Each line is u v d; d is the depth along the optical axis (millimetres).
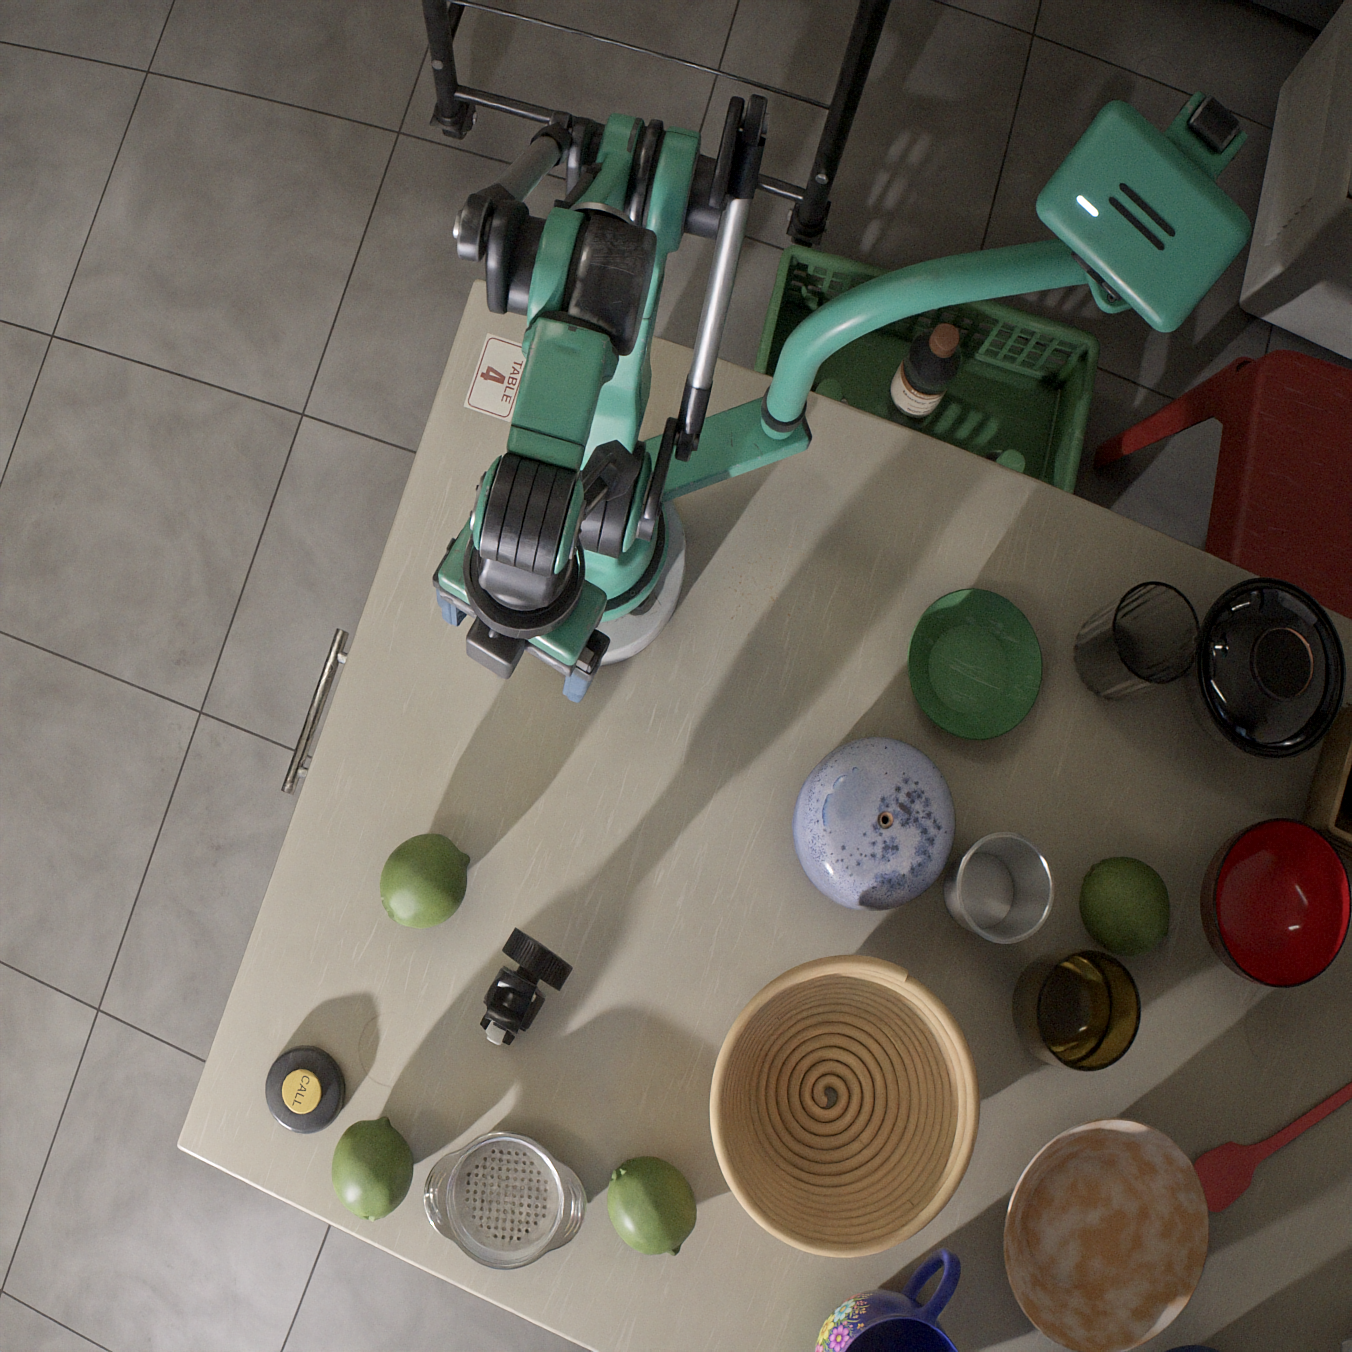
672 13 1761
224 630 1939
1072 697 960
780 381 864
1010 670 971
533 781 1090
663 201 700
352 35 1904
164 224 1985
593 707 1077
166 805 1957
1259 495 1148
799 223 1595
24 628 2032
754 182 716
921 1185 931
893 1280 990
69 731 2005
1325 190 1258
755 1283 1023
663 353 1065
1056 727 964
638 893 1062
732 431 964
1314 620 836
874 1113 991
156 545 1973
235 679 1932
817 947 1018
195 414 1961
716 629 1048
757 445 958
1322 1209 884
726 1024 1038
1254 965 891
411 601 1124
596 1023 1069
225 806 1931
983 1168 972
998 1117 970
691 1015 1046
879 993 949
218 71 1966
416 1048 1112
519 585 619
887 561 1008
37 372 2039
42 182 2048
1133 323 1565
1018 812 972
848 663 1016
